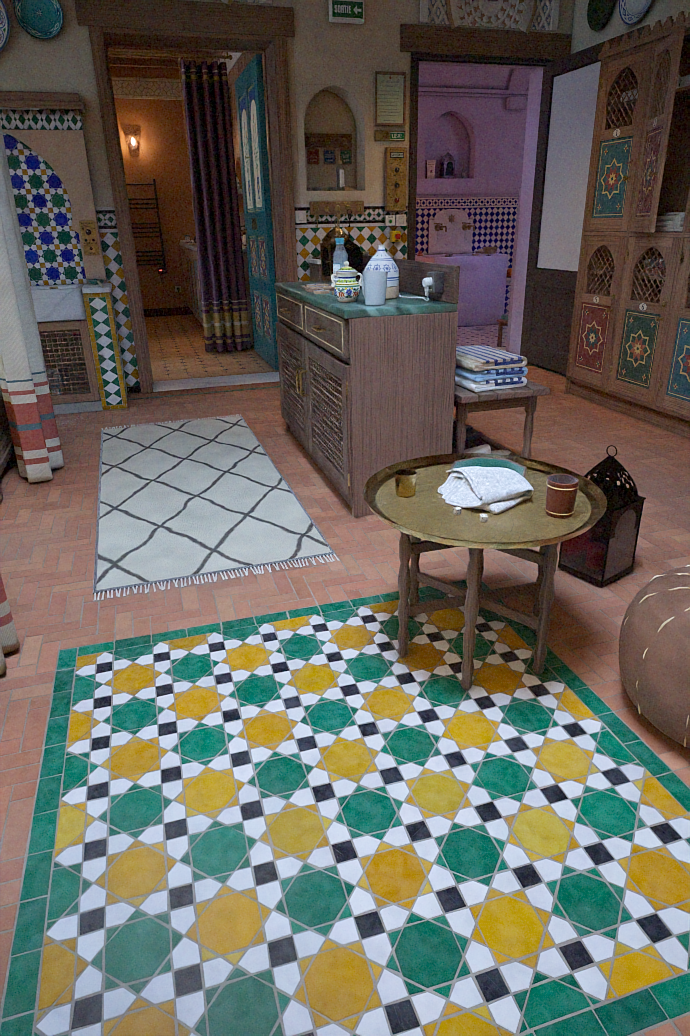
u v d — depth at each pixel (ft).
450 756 4.851
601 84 12.345
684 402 11.465
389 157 15.113
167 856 4.134
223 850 4.161
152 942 3.635
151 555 7.855
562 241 15.853
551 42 15.275
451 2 14.352
